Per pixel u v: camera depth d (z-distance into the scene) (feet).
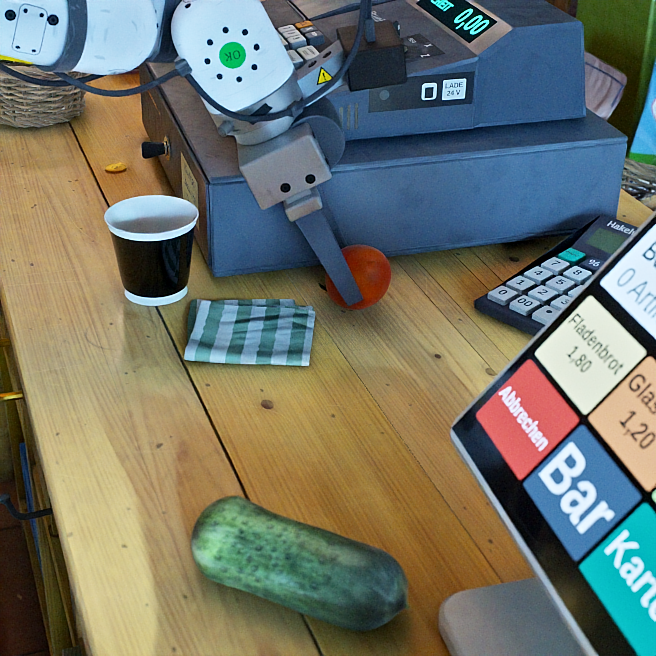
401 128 3.746
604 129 3.881
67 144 4.666
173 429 3.001
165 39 3.170
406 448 2.945
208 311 3.480
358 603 2.313
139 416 3.049
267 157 3.078
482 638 2.311
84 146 4.651
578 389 2.214
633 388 2.115
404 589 2.360
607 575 1.949
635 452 2.037
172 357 3.300
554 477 2.145
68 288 3.639
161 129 4.243
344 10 4.272
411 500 2.768
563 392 2.247
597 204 3.918
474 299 3.617
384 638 2.384
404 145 3.731
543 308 3.433
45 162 4.504
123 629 2.395
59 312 3.510
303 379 3.212
